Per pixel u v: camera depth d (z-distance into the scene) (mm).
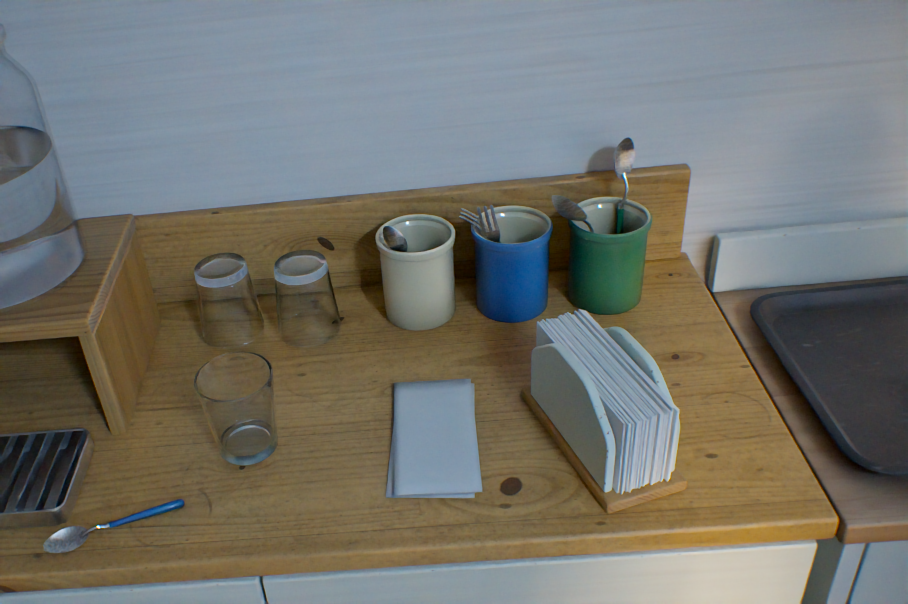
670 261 1116
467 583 819
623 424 756
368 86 1014
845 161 1063
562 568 806
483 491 840
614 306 1030
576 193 1067
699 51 989
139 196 1095
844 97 1018
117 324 956
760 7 961
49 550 832
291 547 810
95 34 982
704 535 782
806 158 1061
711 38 980
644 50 988
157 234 1103
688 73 1003
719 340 981
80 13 969
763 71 1001
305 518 836
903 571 864
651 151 1057
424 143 1053
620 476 793
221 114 1034
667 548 792
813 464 877
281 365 1030
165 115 1035
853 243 1079
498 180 1080
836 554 862
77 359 1083
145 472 910
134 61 999
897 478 851
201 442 938
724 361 952
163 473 906
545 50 989
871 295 1060
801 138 1046
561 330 870
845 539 822
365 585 822
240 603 838
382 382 985
